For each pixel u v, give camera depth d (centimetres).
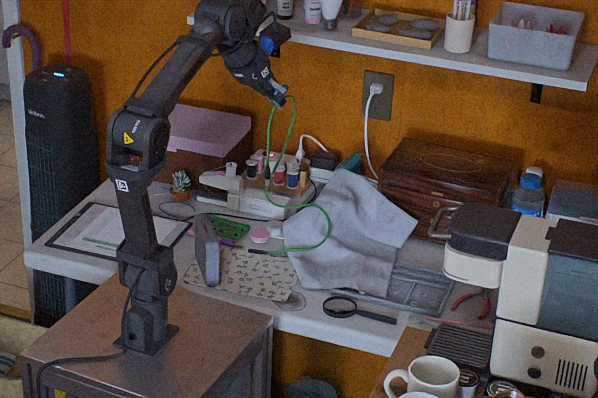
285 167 265.2
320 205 241.2
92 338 204.5
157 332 202.8
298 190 261.2
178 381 194.6
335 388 303.7
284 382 309.1
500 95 250.3
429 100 256.8
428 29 238.6
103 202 255.5
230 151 259.1
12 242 381.3
